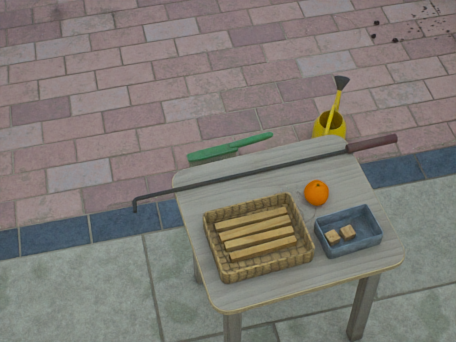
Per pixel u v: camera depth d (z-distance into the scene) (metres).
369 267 1.584
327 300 2.010
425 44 2.682
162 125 2.428
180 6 2.823
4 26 2.754
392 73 2.581
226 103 2.491
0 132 2.410
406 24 2.751
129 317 1.979
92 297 2.018
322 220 1.632
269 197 1.652
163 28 2.739
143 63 2.617
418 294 2.020
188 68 2.600
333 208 1.685
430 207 2.210
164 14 2.791
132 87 2.540
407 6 2.820
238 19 2.772
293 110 2.467
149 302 2.008
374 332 1.948
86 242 2.133
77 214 2.199
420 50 2.661
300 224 1.621
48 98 2.514
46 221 2.186
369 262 1.592
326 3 2.831
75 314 1.985
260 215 1.650
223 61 2.622
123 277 2.058
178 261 2.092
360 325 1.864
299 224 1.629
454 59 2.629
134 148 2.362
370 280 1.689
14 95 2.518
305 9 2.808
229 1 2.841
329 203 1.694
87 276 2.060
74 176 2.289
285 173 1.751
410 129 2.412
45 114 2.461
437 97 2.506
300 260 1.570
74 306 2.000
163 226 2.171
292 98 2.504
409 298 2.012
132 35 2.715
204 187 1.725
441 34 2.721
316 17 2.779
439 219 2.182
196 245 1.622
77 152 2.354
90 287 2.038
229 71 2.590
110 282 2.048
